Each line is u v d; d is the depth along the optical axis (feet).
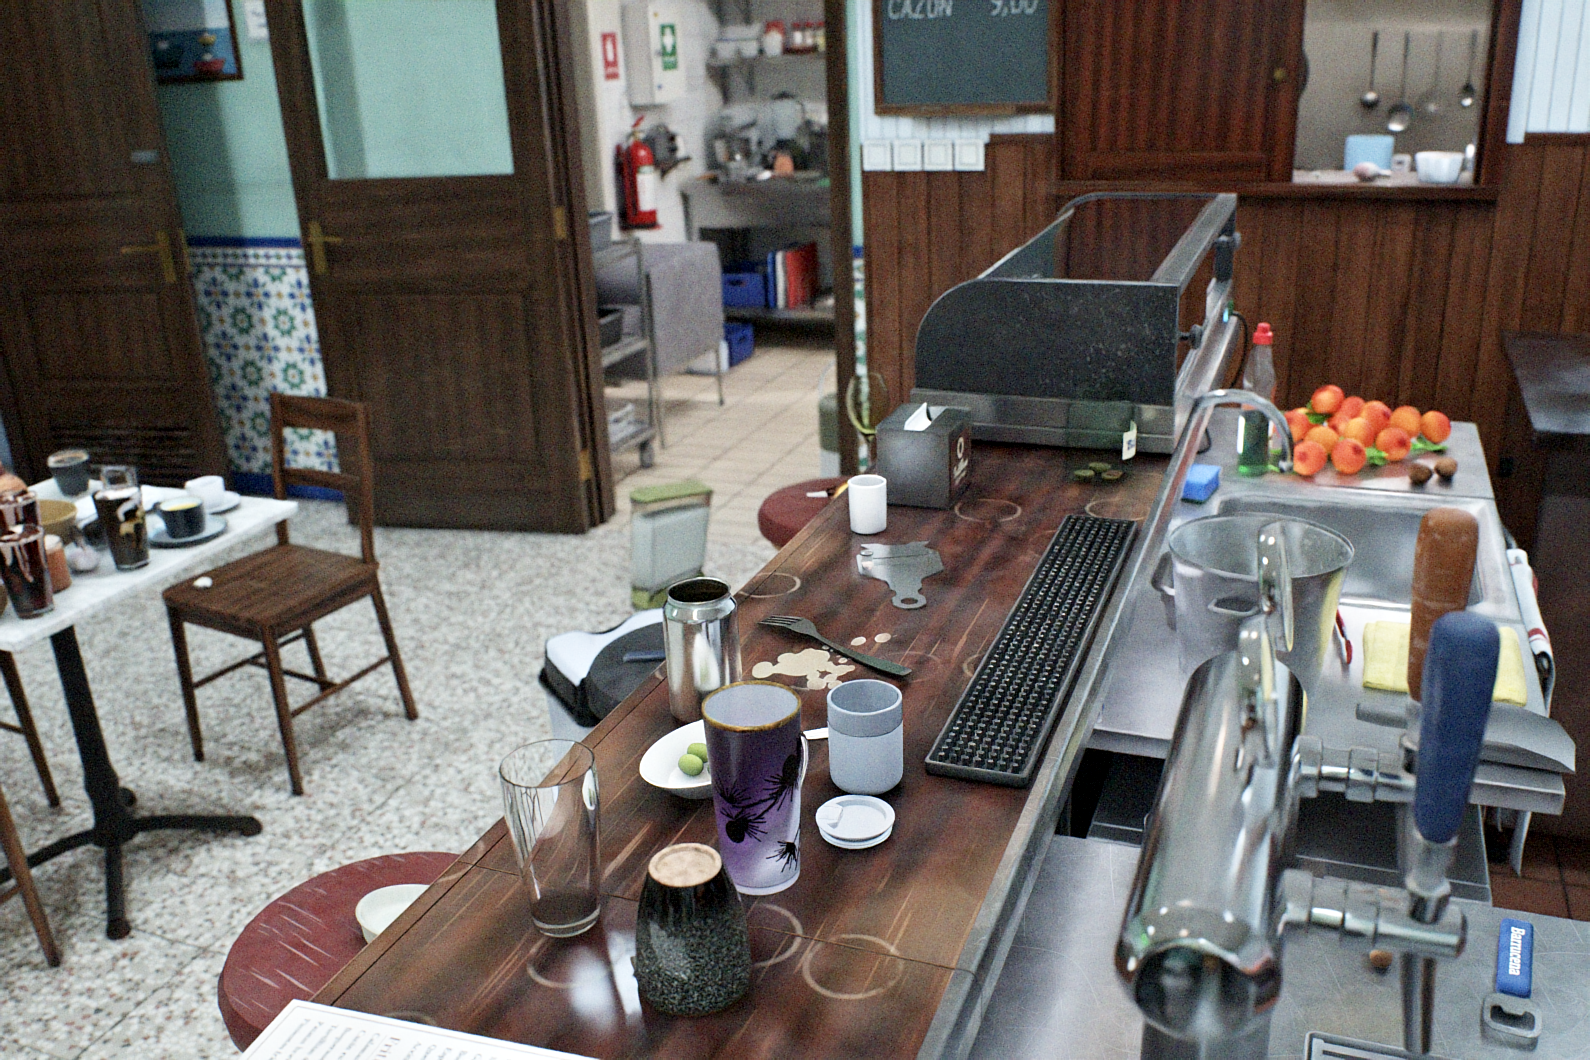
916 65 12.285
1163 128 11.646
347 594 10.533
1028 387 6.119
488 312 14.538
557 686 8.886
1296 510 7.415
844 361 13.558
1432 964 2.251
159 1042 7.782
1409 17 19.561
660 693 4.145
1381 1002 3.635
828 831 3.328
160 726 11.439
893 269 13.083
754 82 23.617
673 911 2.731
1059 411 6.104
